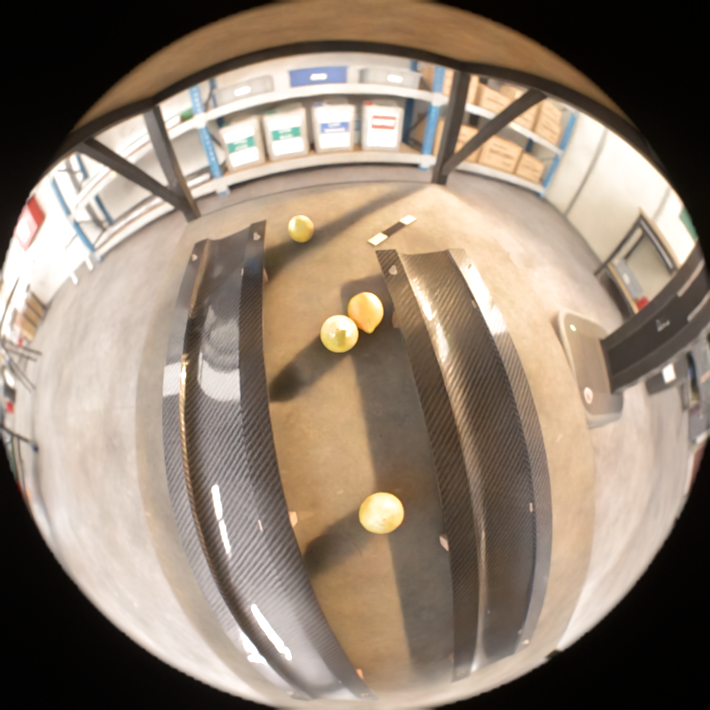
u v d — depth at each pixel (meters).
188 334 0.365
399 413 0.358
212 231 0.564
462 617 0.155
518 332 0.427
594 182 0.818
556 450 0.318
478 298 0.396
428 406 0.313
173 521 0.253
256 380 0.324
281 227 0.550
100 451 0.520
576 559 0.180
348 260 0.492
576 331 0.521
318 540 0.271
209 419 0.312
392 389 0.374
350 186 0.657
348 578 0.241
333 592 0.227
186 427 0.298
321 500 0.300
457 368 0.356
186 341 0.357
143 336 0.769
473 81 0.565
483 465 0.291
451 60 0.183
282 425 0.346
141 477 0.278
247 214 0.592
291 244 0.517
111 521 0.379
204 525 0.235
